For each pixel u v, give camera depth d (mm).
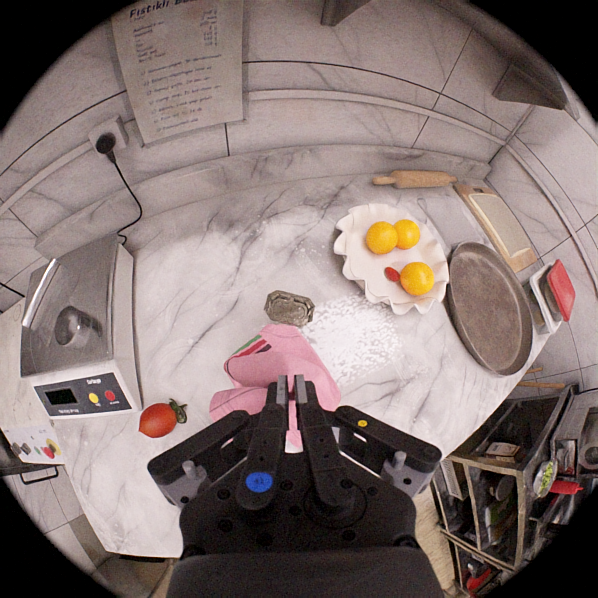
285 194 534
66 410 246
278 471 71
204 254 445
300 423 112
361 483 63
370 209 492
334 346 409
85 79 123
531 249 644
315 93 350
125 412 285
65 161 226
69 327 250
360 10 165
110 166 318
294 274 453
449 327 457
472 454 699
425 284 406
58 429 251
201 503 53
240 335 395
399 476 69
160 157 371
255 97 325
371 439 88
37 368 208
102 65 122
